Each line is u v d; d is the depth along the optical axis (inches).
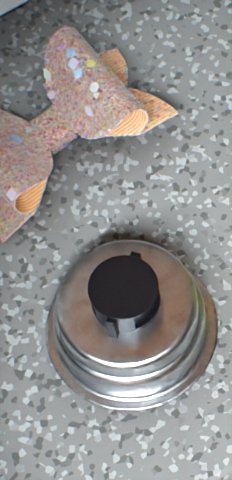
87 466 14.57
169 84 16.85
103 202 16.07
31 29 17.23
